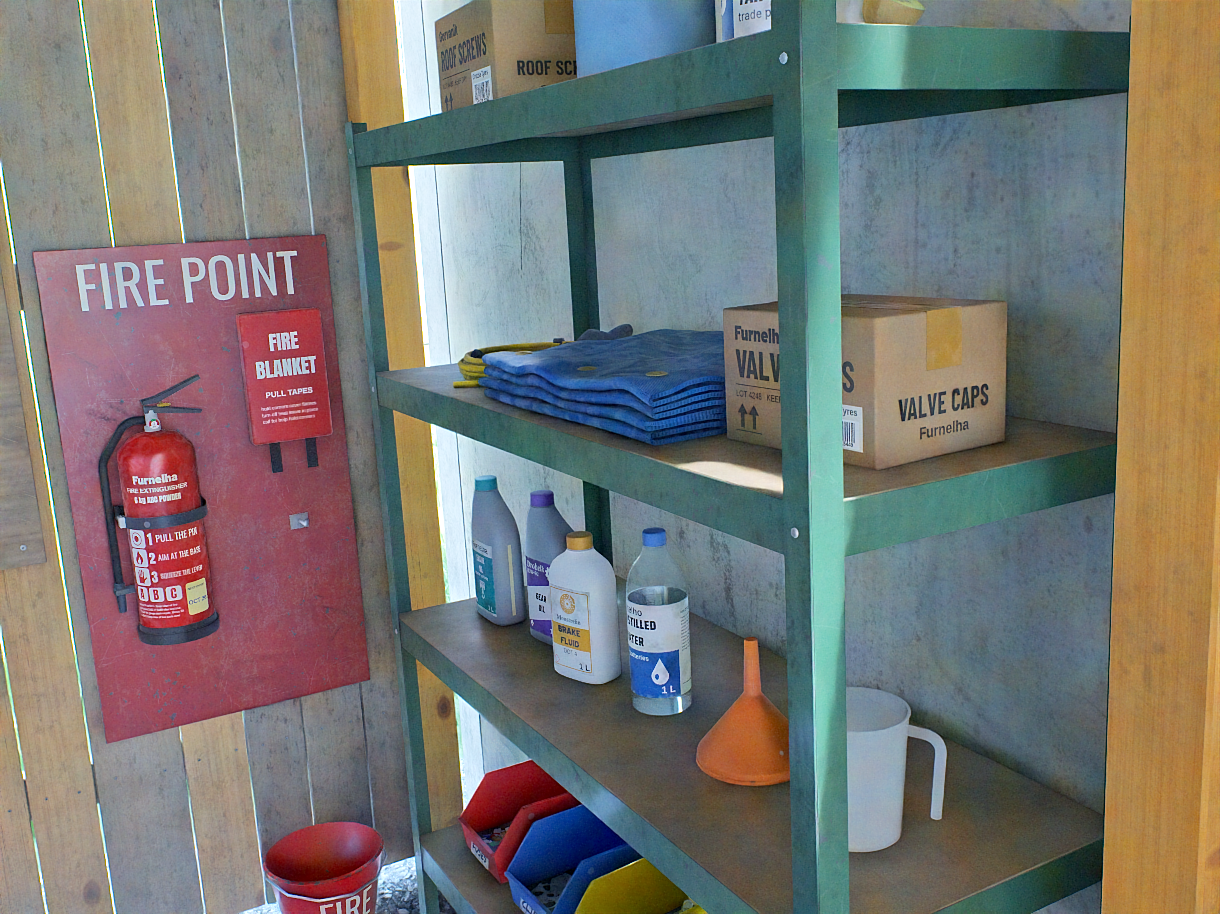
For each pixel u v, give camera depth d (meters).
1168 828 1.019
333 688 2.852
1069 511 1.314
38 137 2.385
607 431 1.350
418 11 2.749
